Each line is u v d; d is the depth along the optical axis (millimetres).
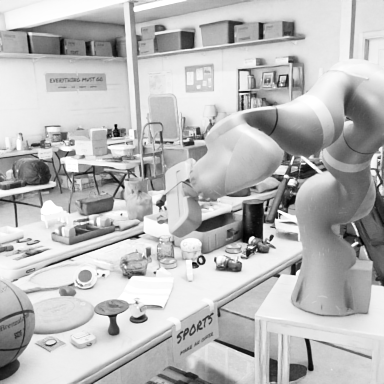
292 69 6410
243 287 1754
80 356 1298
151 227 2289
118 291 1725
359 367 2463
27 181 3982
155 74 8537
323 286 1495
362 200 1405
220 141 996
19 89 7338
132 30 5417
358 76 1113
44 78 7636
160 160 5705
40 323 1450
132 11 5375
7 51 6707
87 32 8125
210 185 1037
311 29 6451
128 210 2688
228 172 997
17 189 3905
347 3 3755
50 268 1967
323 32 6352
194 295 1660
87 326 1469
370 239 3101
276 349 2671
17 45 6813
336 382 2346
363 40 6032
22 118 7449
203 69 7797
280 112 1037
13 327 1142
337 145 1261
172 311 1544
